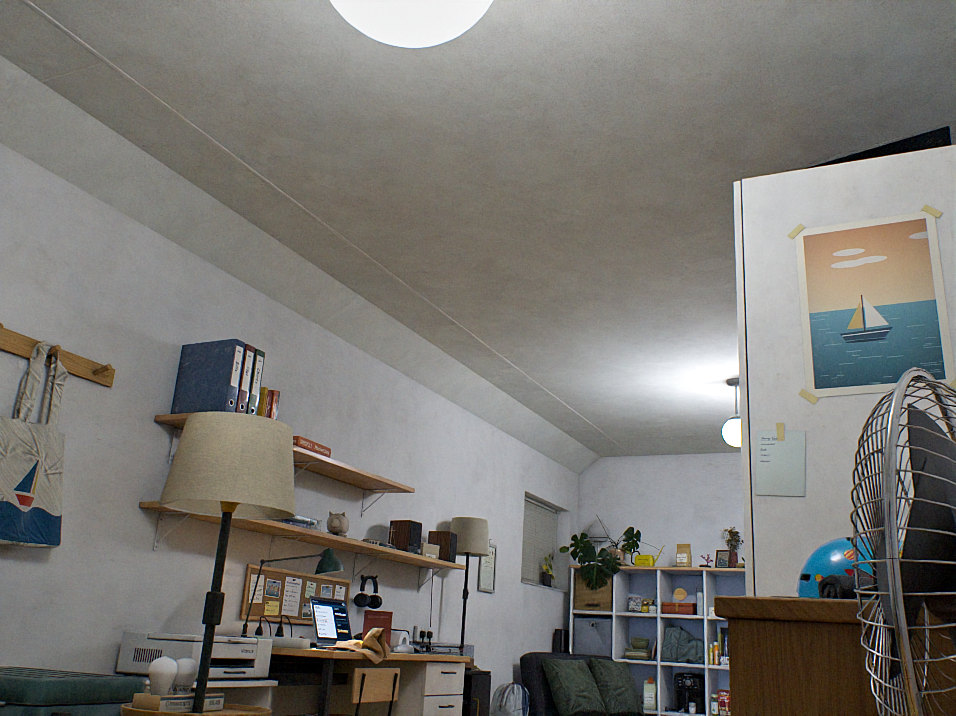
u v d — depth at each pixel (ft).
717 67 8.678
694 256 12.762
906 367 6.407
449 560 17.094
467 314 15.531
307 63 8.998
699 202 11.249
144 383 11.421
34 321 10.042
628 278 13.642
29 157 10.135
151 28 8.625
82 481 10.453
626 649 23.080
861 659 3.102
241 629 12.691
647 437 23.458
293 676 12.614
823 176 7.108
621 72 8.837
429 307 15.316
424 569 17.542
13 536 9.281
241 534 12.843
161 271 11.840
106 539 10.698
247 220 12.500
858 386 6.505
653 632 23.949
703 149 10.079
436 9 5.579
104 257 11.003
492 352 17.453
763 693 3.200
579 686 20.230
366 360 16.225
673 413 21.006
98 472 10.667
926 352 6.381
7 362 9.700
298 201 11.862
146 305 11.555
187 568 11.844
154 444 11.492
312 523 13.338
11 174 9.931
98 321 10.842
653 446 24.418
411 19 5.647
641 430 22.770
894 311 6.559
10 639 9.484
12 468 9.382
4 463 9.325
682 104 9.287
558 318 15.457
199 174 11.322
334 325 15.185
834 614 3.156
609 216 11.748
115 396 10.985
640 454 25.483
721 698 21.933
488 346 17.100
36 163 10.231
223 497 6.213
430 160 10.654
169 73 9.304
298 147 10.551
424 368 17.651
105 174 10.800
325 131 10.183
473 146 10.300
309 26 8.452
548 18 8.147
